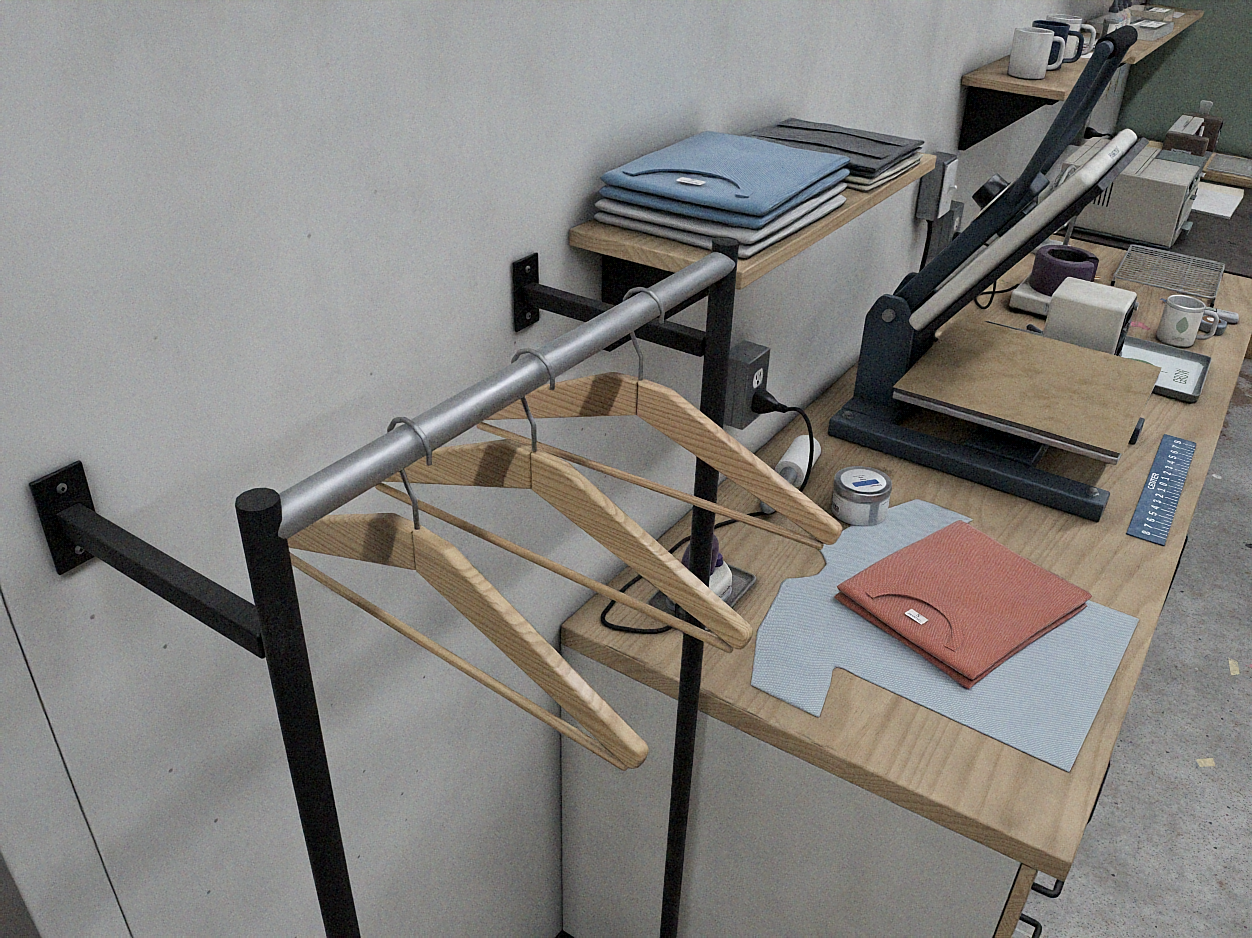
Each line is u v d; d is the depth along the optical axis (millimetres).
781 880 1409
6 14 606
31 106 637
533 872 1633
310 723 660
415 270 983
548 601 1400
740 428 1657
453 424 690
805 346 1911
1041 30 2193
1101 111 3736
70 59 648
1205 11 3762
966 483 1786
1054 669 1382
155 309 760
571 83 1091
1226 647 2641
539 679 682
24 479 713
